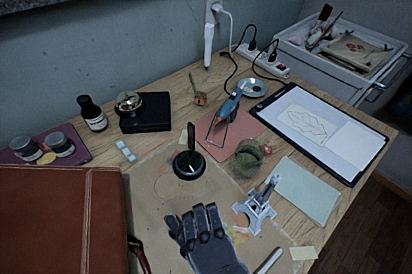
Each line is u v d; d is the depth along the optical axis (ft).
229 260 1.004
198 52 2.688
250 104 2.261
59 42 1.610
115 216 1.204
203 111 2.155
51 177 1.164
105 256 1.061
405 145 3.852
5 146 1.810
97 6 1.635
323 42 2.966
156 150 1.828
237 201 1.590
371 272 3.548
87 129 1.926
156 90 2.308
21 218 0.988
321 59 2.570
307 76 2.813
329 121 2.128
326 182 1.741
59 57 1.669
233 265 1.009
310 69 2.736
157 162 1.753
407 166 4.013
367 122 2.190
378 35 3.038
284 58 2.921
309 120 2.117
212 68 2.624
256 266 1.348
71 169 1.247
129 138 1.890
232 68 2.649
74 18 1.583
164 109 1.977
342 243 3.782
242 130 2.014
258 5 2.970
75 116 2.063
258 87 2.409
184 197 1.584
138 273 1.292
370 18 3.295
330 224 1.539
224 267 0.996
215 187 1.647
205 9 2.343
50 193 1.113
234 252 1.029
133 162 1.737
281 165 1.800
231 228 1.472
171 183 1.646
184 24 2.279
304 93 2.376
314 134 2.007
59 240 1.011
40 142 1.760
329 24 2.875
